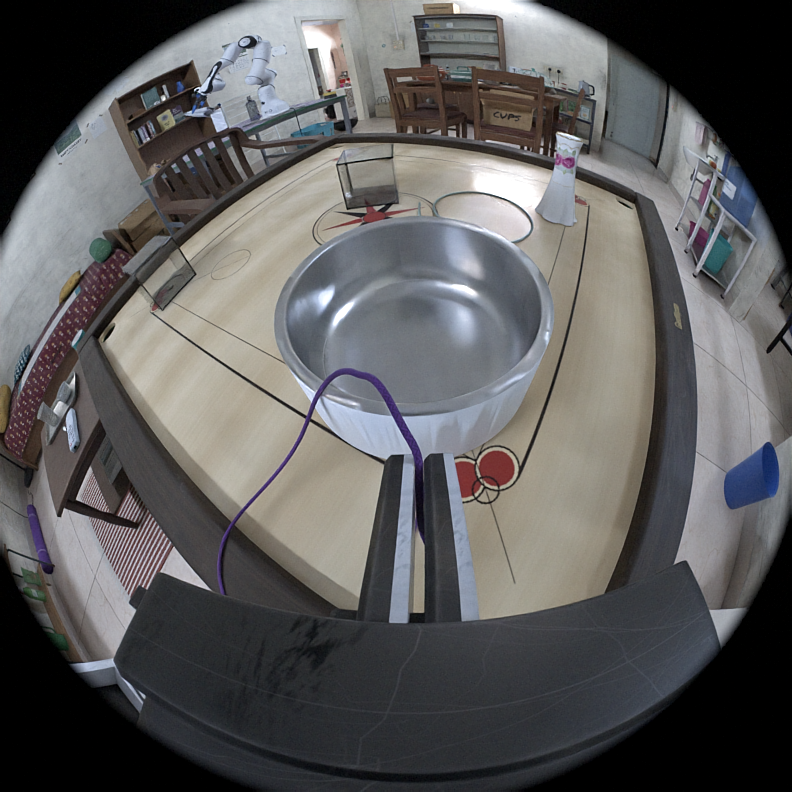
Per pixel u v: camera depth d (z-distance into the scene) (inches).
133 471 8.06
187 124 60.44
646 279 10.48
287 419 9.17
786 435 20.23
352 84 110.72
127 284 15.32
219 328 11.72
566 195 11.45
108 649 20.67
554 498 7.04
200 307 12.78
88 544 31.45
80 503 22.65
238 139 32.99
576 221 12.85
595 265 11.08
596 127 80.28
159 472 7.94
